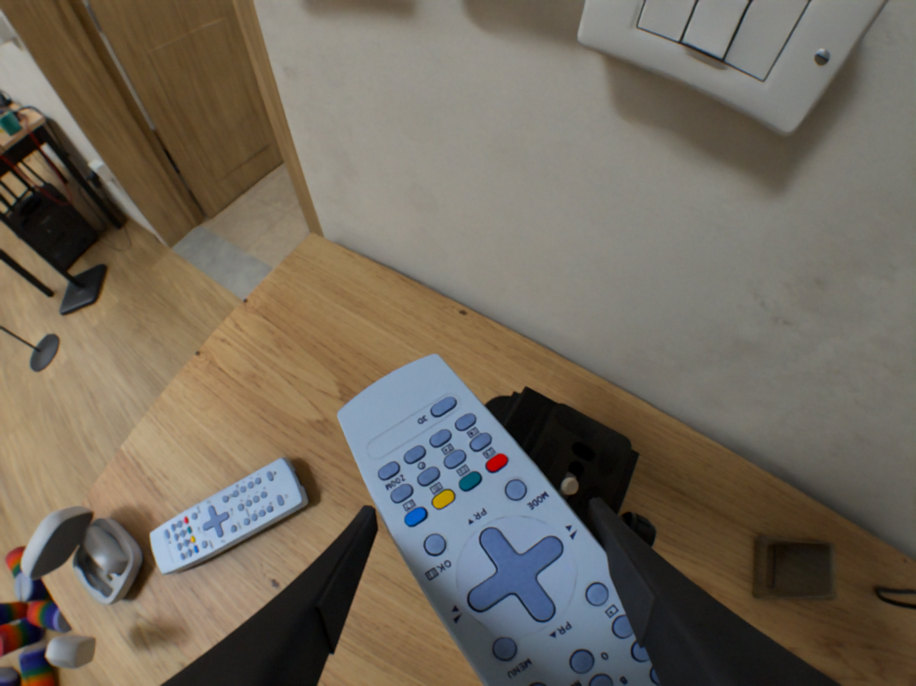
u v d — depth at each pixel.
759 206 0.186
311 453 0.354
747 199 0.188
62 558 0.240
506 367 0.410
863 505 0.307
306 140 0.381
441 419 0.128
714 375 0.328
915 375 0.173
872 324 0.179
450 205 0.357
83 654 0.176
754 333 0.261
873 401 0.216
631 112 0.193
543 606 0.088
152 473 0.327
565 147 0.240
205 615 0.264
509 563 0.096
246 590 0.282
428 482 0.114
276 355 0.406
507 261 0.380
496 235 0.357
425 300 0.450
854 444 0.261
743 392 0.319
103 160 0.997
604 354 0.411
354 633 0.272
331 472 0.346
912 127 0.094
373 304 0.445
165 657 0.236
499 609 0.089
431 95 0.259
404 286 0.460
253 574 0.290
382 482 0.116
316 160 0.404
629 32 0.128
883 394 0.205
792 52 0.093
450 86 0.244
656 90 0.172
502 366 0.410
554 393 0.396
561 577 0.092
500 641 0.083
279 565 0.297
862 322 0.184
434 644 0.271
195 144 1.288
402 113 0.288
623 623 0.081
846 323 0.195
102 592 0.240
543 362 0.414
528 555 0.097
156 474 0.327
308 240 0.497
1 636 0.522
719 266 0.239
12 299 1.337
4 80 1.037
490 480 0.113
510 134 0.256
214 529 0.289
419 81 0.252
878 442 0.237
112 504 0.304
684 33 0.117
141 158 1.135
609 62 0.174
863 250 0.154
